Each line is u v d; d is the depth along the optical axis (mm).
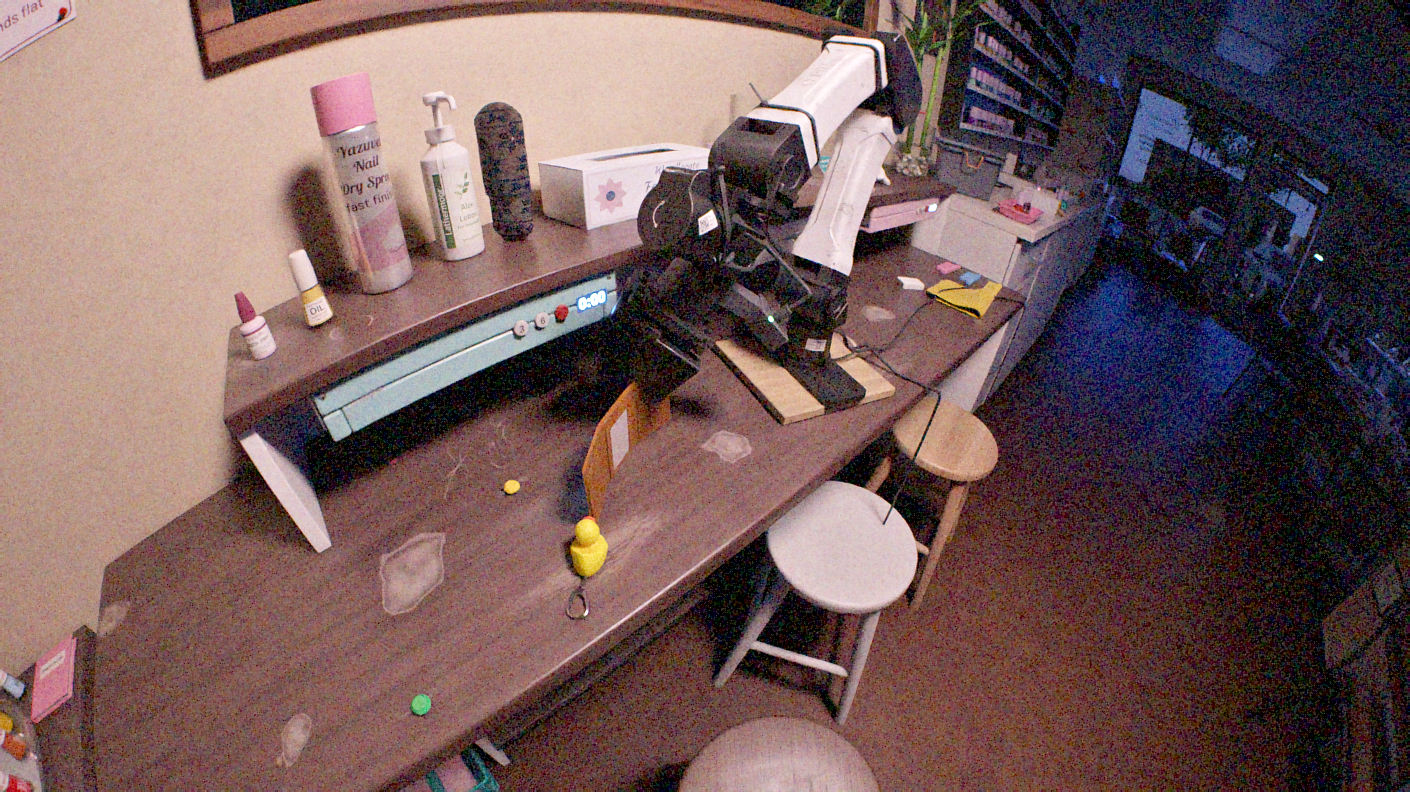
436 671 369
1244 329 3474
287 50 306
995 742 954
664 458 544
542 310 483
